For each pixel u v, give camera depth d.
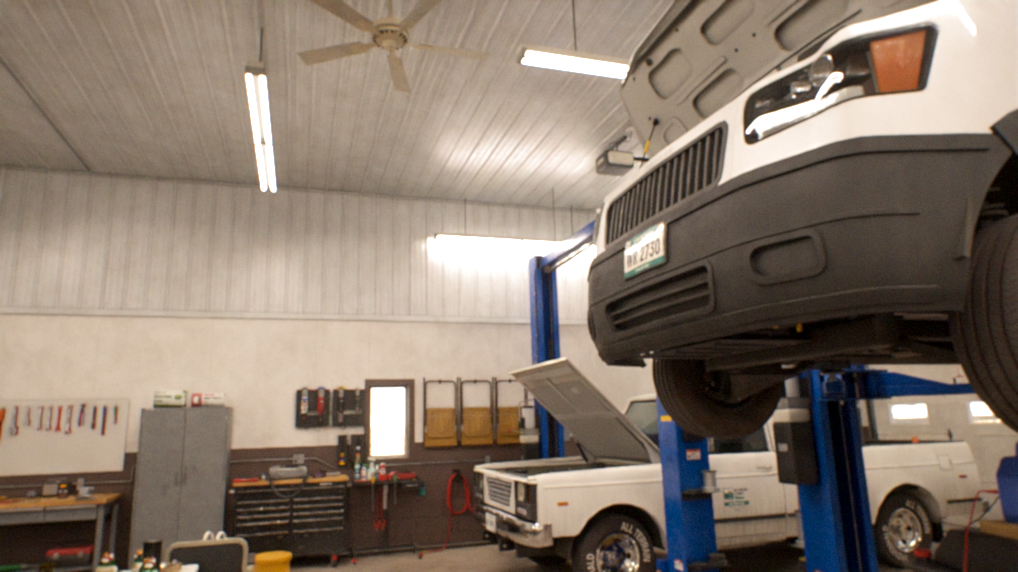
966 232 1.759
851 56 1.984
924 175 1.801
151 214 8.070
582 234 7.335
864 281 1.784
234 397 7.951
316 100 6.376
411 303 8.820
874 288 1.773
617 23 5.275
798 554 7.412
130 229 7.962
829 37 2.602
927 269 1.768
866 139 1.819
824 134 1.902
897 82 1.951
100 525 6.693
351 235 8.776
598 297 2.989
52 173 7.843
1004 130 1.835
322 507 7.496
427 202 9.175
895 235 1.772
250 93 4.938
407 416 8.649
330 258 8.628
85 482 7.312
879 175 1.801
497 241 9.155
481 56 4.797
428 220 9.129
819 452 4.720
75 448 7.343
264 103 5.095
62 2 4.828
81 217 7.839
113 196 7.986
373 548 7.907
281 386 8.136
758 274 1.998
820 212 1.851
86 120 6.650
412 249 8.985
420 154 7.717
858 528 4.770
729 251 2.085
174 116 6.618
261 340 8.173
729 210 2.103
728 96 3.218
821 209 1.850
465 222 9.116
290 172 8.106
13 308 7.429
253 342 8.140
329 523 7.484
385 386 8.670
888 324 2.222
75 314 7.602
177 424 7.272
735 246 2.062
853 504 4.820
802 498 4.862
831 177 1.846
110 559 3.846
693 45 3.162
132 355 7.712
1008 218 1.978
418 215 9.114
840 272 1.812
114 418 7.483
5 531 7.015
